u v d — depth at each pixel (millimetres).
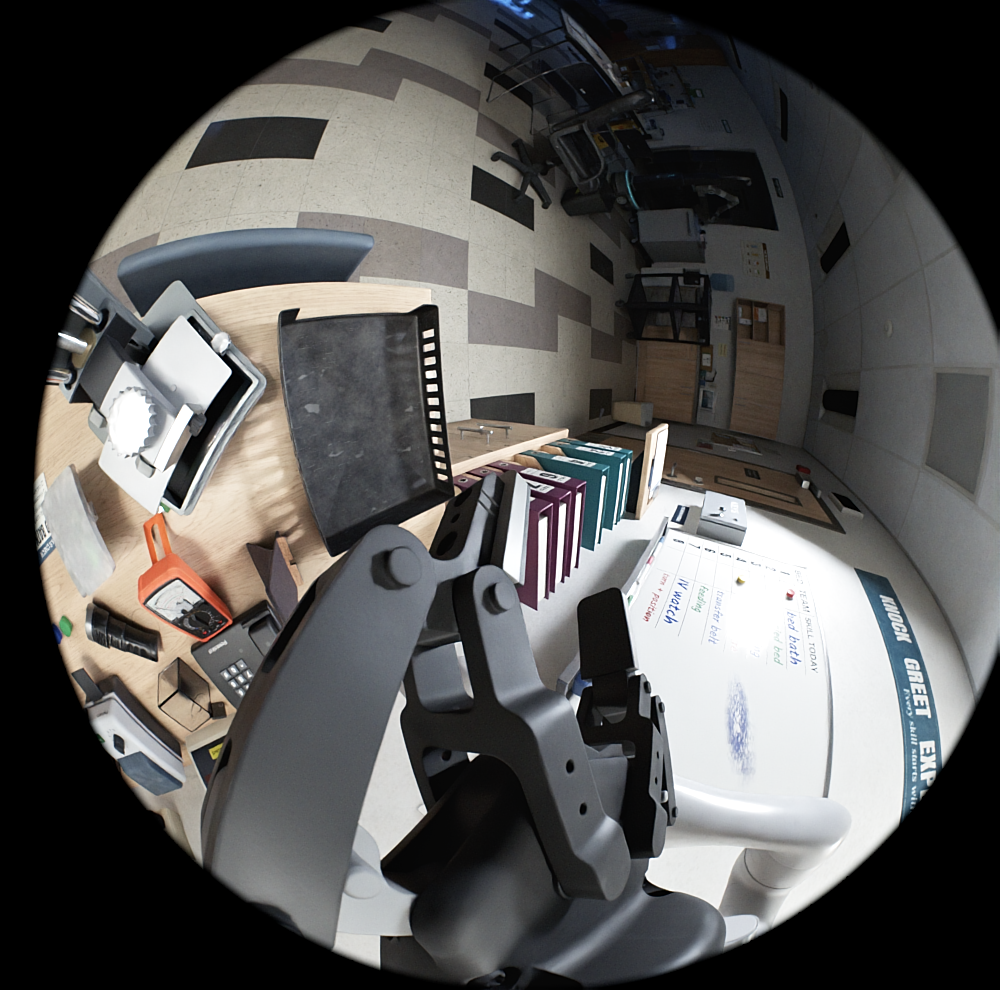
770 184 1388
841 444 1629
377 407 415
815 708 269
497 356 1570
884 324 619
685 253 2643
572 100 648
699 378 3256
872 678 235
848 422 1541
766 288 2395
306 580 366
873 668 256
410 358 438
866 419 1142
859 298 873
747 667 436
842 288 1117
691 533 976
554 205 1515
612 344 2835
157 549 142
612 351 2870
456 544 56
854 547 747
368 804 217
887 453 851
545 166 1040
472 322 1352
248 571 278
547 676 511
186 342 72
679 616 620
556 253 1712
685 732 343
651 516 1152
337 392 352
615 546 956
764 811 68
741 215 3690
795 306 2216
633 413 3013
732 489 1400
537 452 912
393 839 170
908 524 571
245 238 121
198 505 203
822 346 1966
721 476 1603
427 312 403
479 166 934
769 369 2653
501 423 1267
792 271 1997
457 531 59
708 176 1401
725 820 78
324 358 318
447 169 820
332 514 390
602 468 769
